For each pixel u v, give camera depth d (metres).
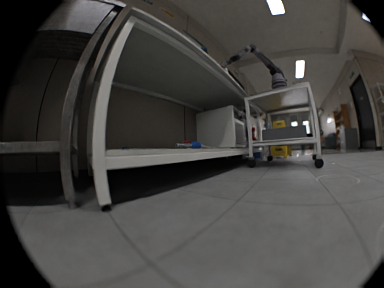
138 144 0.984
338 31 0.778
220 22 1.743
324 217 0.165
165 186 0.555
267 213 0.254
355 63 1.145
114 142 0.809
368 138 1.549
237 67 3.270
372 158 0.484
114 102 0.793
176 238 0.186
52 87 0.327
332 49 1.464
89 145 0.601
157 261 0.123
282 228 0.182
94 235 0.140
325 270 0.052
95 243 0.120
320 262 0.070
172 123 1.306
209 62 0.697
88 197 0.313
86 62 0.217
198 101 1.385
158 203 0.351
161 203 0.352
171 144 1.287
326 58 1.811
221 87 1.062
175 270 0.110
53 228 0.086
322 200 0.238
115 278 0.069
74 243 0.091
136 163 0.342
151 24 0.335
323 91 4.076
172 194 0.442
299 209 0.235
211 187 0.525
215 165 1.364
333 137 3.969
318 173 0.524
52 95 0.345
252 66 3.107
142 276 0.089
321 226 0.143
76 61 0.437
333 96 3.609
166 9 1.066
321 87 3.786
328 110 4.674
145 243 0.161
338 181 0.328
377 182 0.149
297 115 7.952
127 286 0.064
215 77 0.890
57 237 0.074
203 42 1.868
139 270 0.098
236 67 3.255
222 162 1.680
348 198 0.184
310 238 0.127
